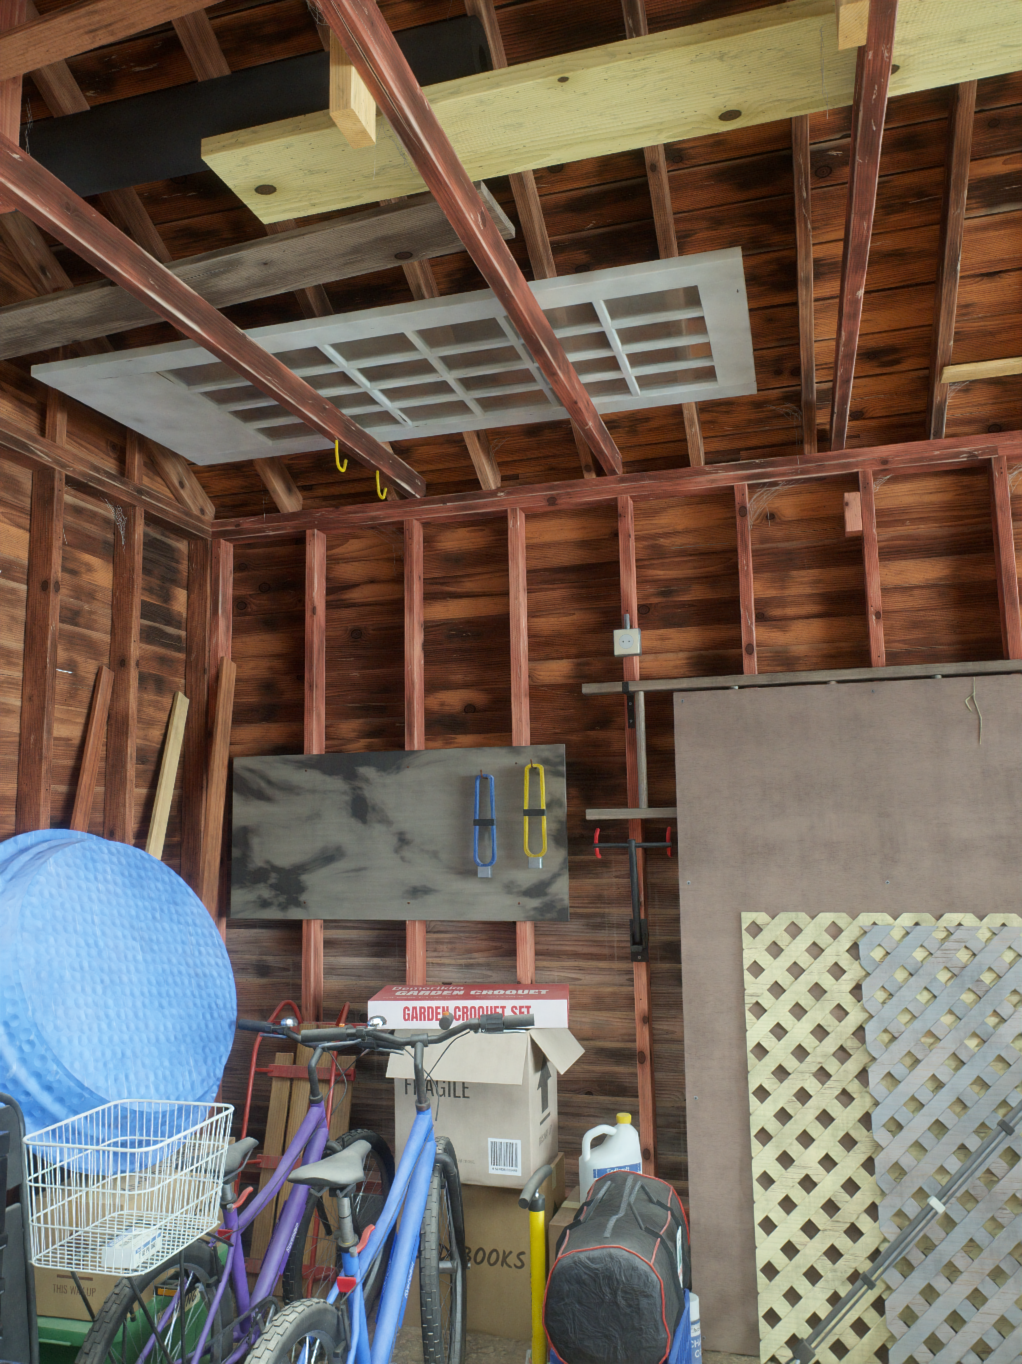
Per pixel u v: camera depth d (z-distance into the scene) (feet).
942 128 8.784
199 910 10.527
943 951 9.637
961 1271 9.031
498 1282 9.926
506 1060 9.897
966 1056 9.364
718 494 11.734
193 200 10.158
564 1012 10.146
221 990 10.208
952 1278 9.037
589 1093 11.261
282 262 7.503
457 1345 9.219
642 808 10.961
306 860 12.151
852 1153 9.476
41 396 10.752
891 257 9.747
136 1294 6.553
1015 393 10.755
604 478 11.814
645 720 11.625
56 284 10.852
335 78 5.130
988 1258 8.878
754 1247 9.615
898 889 9.954
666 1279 7.754
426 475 12.696
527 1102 9.923
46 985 8.406
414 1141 8.201
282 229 9.924
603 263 10.154
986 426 11.005
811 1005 9.902
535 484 12.043
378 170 6.440
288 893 12.160
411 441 12.288
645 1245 7.825
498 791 11.603
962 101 8.229
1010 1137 9.079
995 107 8.648
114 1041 8.724
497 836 11.537
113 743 11.391
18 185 6.084
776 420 11.399
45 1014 8.255
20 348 8.783
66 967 8.677
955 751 10.087
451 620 12.435
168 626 12.710
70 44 5.322
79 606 11.123
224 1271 7.708
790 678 10.704
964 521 10.951
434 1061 10.081
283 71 6.162
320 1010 12.164
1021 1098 9.154
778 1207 9.554
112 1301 6.645
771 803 10.467
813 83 5.750
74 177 6.706
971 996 9.521
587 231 9.912
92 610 11.326
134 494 11.683
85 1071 8.317
